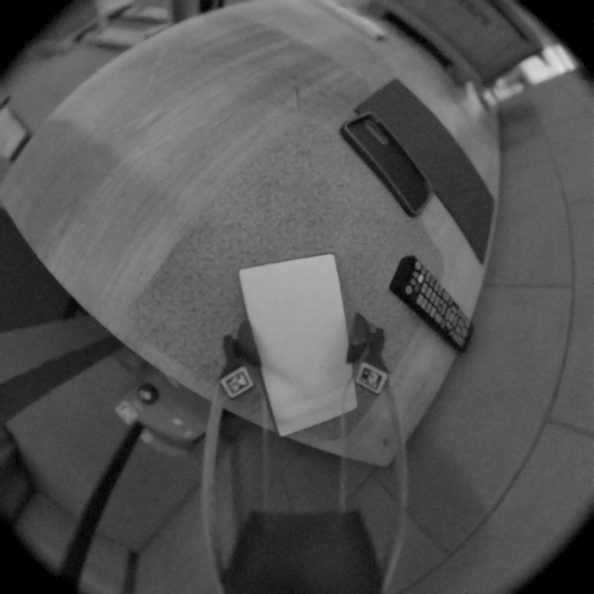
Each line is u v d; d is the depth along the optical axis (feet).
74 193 0.455
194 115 0.567
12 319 0.824
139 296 0.557
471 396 0.765
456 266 0.945
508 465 0.408
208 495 0.233
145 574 1.129
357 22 0.720
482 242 1.019
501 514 0.280
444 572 0.232
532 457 0.339
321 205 0.704
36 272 1.009
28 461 1.255
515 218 0.963
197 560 1.088
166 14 1.439
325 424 0.737
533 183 0.852
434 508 0.526
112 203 0.511
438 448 0.736
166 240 0.576
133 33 1.343
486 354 0.815
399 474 0.252
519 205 0.953
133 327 0.553
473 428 0.657
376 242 0.771
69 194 0.447
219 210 0.610
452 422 0.768
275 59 0.634
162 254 0.575
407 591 0.238
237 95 0.605
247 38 0.581
